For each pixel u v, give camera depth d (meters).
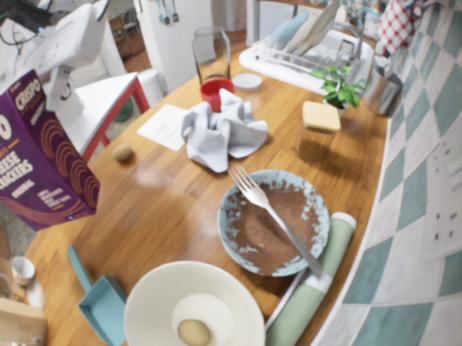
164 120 0.461
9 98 0.070
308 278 0.241
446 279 0.079
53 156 0.150
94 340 0.203
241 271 0.283
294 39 0.475
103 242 0.303
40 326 0.167
